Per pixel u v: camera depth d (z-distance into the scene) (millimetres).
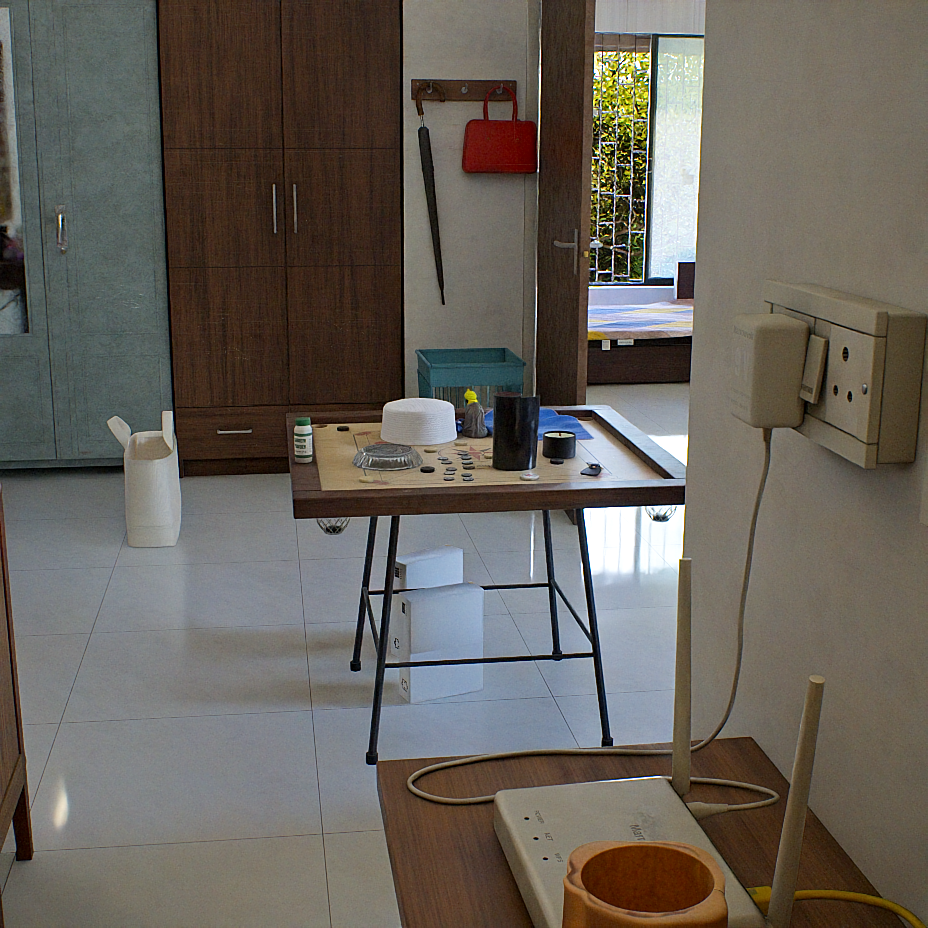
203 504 5011
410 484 2796
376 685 2906
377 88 5123
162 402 5309
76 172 5049
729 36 974
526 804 806
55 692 3290
